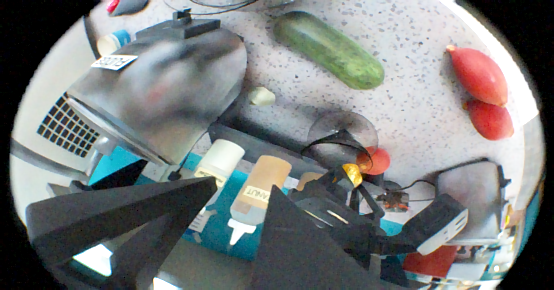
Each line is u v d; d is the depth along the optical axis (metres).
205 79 0.135
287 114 0.309
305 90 0.231
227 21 0.122
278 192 0.055
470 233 0.111
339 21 0.096
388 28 0.079
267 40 0.152
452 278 0.175
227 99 0.220
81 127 0.256
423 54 0.088
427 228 0.065
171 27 0.083
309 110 0.276
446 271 0.234
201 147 0.513
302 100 0.257
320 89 0.218
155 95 0.095
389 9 0.051
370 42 0.110
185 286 0.159
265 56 0.182
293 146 0.437
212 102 0.180
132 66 0.073
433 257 0.356
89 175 0.108
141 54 0.077
